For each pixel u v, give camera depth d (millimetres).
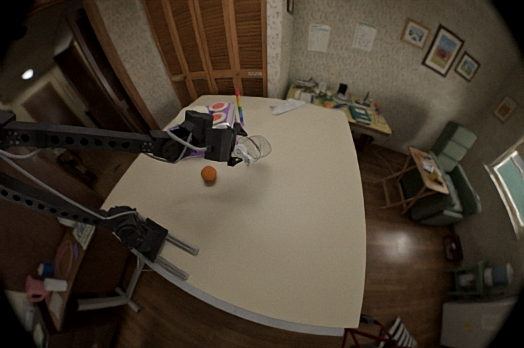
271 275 367
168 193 544
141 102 989
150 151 254
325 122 825
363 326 629
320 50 1106
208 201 523
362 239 410
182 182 578
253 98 1037
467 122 754
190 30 744
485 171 529
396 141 1583
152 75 998
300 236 438
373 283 839
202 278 357
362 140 1625
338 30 881
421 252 890
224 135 248
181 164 642
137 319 631
